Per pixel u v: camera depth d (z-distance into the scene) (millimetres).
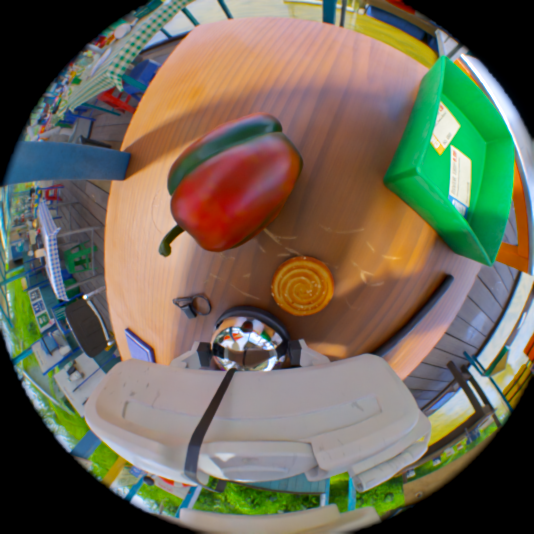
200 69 112
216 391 72
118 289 214
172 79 119
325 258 145
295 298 150
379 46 69
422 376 1062
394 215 125
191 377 84
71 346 1230
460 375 732
